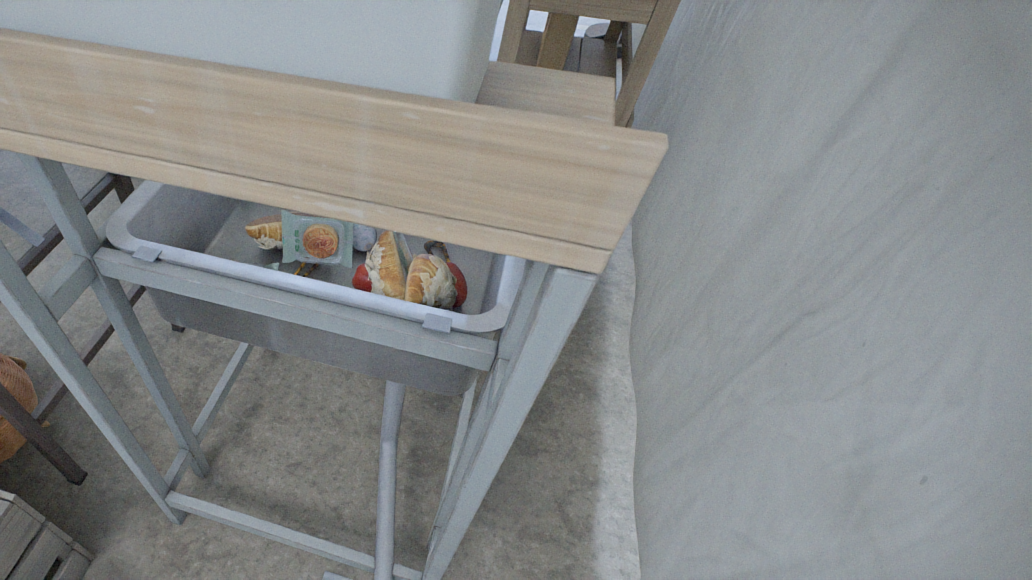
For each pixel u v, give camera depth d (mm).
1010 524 359
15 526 772
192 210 762
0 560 758
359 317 552
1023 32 455
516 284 575
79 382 638
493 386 502
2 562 763
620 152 234
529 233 281
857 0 704
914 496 430
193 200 759
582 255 281
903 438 449
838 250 611
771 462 610
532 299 450
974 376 403
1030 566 342
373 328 549
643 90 1720
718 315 847
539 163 250
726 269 853
